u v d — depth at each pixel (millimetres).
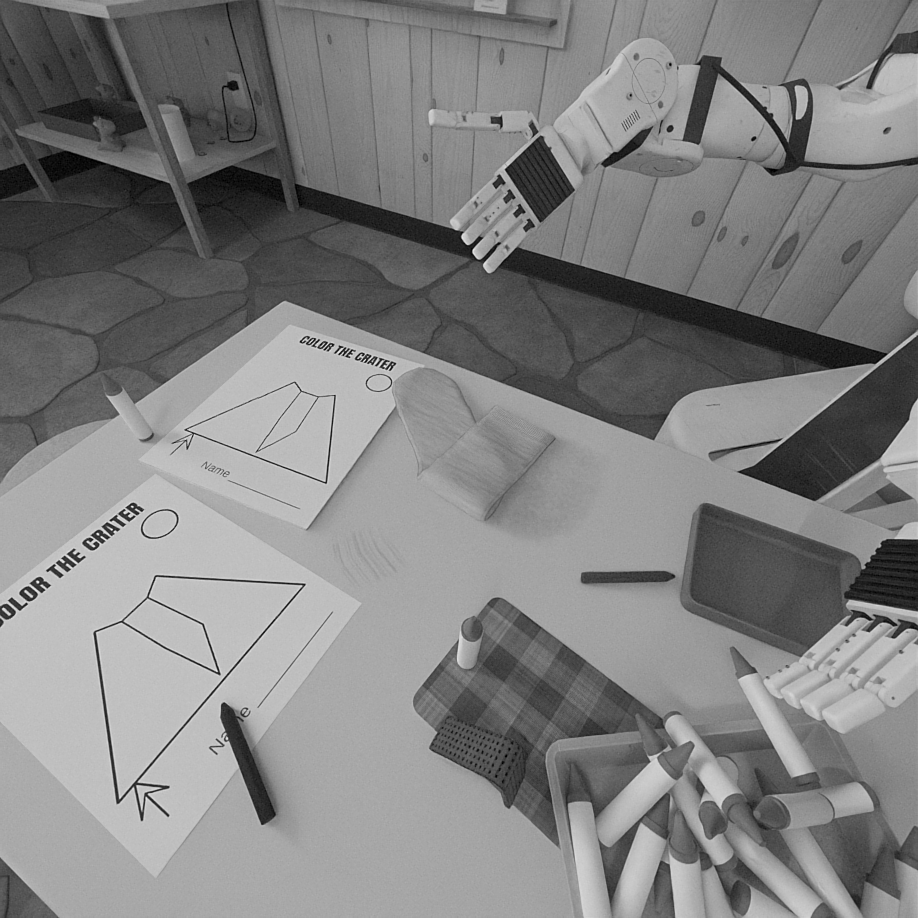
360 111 1760
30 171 2051
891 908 281
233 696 374
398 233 2042
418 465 523
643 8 1217
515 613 424
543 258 1802
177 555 449
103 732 355
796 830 299
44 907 690
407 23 1476
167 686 377
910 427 355
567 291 1821
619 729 368
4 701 365
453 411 577
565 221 1672
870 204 1261
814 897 270
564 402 1421
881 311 1407
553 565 458
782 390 915
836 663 318
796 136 555
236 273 1814
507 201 556
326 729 362
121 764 343
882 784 353
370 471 523
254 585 433
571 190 561
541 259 1808
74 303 1650
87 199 2172
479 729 330
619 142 522
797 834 298
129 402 499
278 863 312
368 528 476
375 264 1896
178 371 1445
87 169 2380
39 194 2186
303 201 2174
